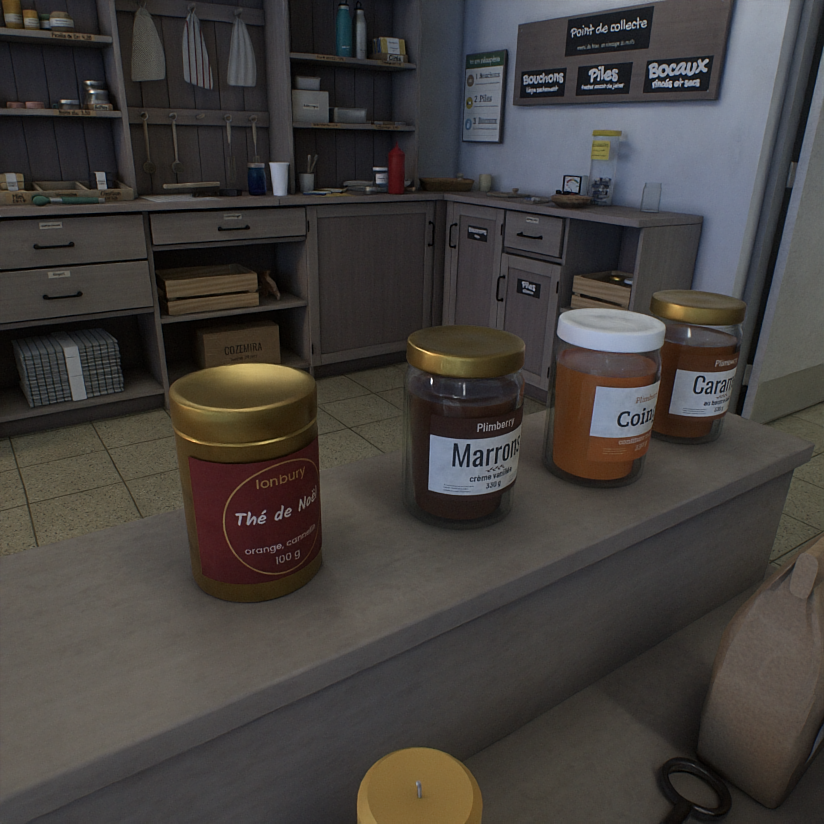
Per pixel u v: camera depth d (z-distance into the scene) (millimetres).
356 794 370
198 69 2780
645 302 2563
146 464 2421
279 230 2901
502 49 3324
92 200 2461
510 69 3307
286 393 329
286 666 306
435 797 259
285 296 3195
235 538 331
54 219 2402
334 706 335
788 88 2332
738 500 520
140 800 285
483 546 401
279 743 322
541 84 3107
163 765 286
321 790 352
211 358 2990
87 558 380
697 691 480
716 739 409
